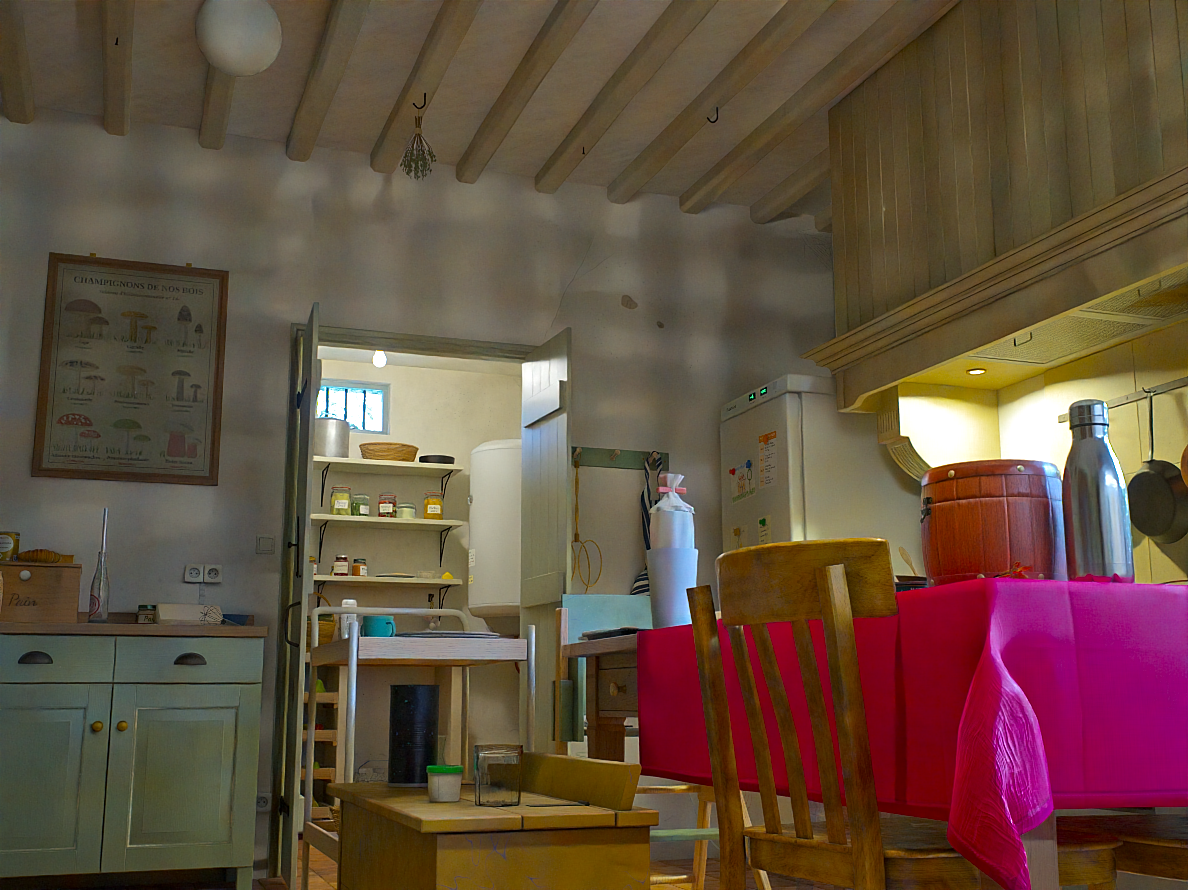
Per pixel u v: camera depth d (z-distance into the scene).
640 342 5.681
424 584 6.627
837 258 4.876
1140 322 3.978
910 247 4.420
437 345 5.366
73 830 4.114
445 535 6.915
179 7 4.276
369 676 6.647
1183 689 1.440
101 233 4.984
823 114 5.058
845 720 1.517
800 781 1.646
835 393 5.041
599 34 4.450
